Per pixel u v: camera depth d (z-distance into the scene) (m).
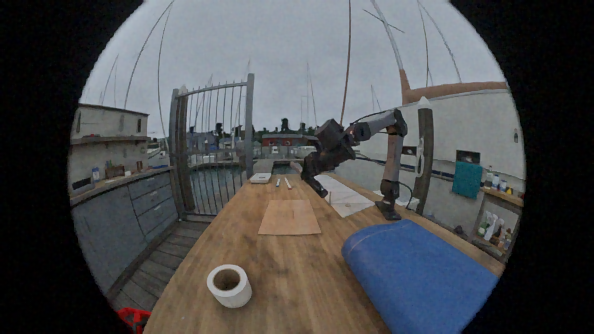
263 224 0.443
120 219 0.400
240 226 0.423
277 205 0.610
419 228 0.225
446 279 0.065
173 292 0.116
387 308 0.091
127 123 0.692
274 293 0.187
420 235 0.199
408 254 0.150
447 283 0.057
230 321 0.109
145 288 0.298
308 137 0.419
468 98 0.553
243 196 0.721
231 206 0.581
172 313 0.069
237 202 0.632
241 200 0.662
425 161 1.244
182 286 0.142
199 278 0.182
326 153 0.400
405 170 2.150
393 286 0.111
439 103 1.136
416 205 1.304
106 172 0.398
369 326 0.094
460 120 0.824
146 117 1.049
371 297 0.131
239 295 0.144
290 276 0.234
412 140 1.911
